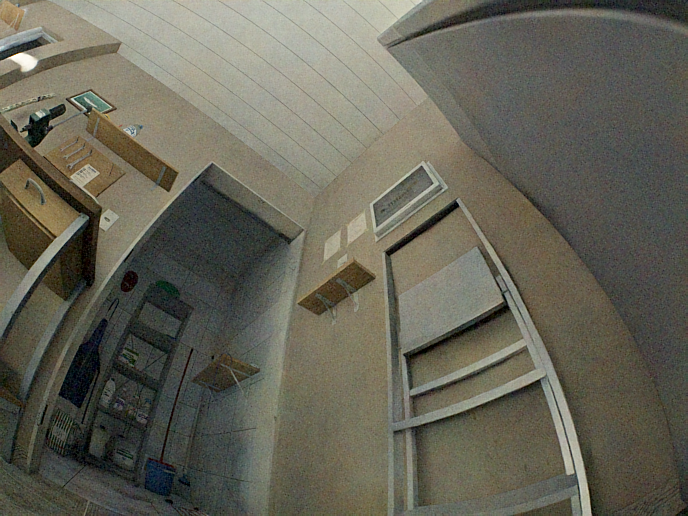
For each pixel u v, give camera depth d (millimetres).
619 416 273
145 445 1277
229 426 1381
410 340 733
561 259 561
